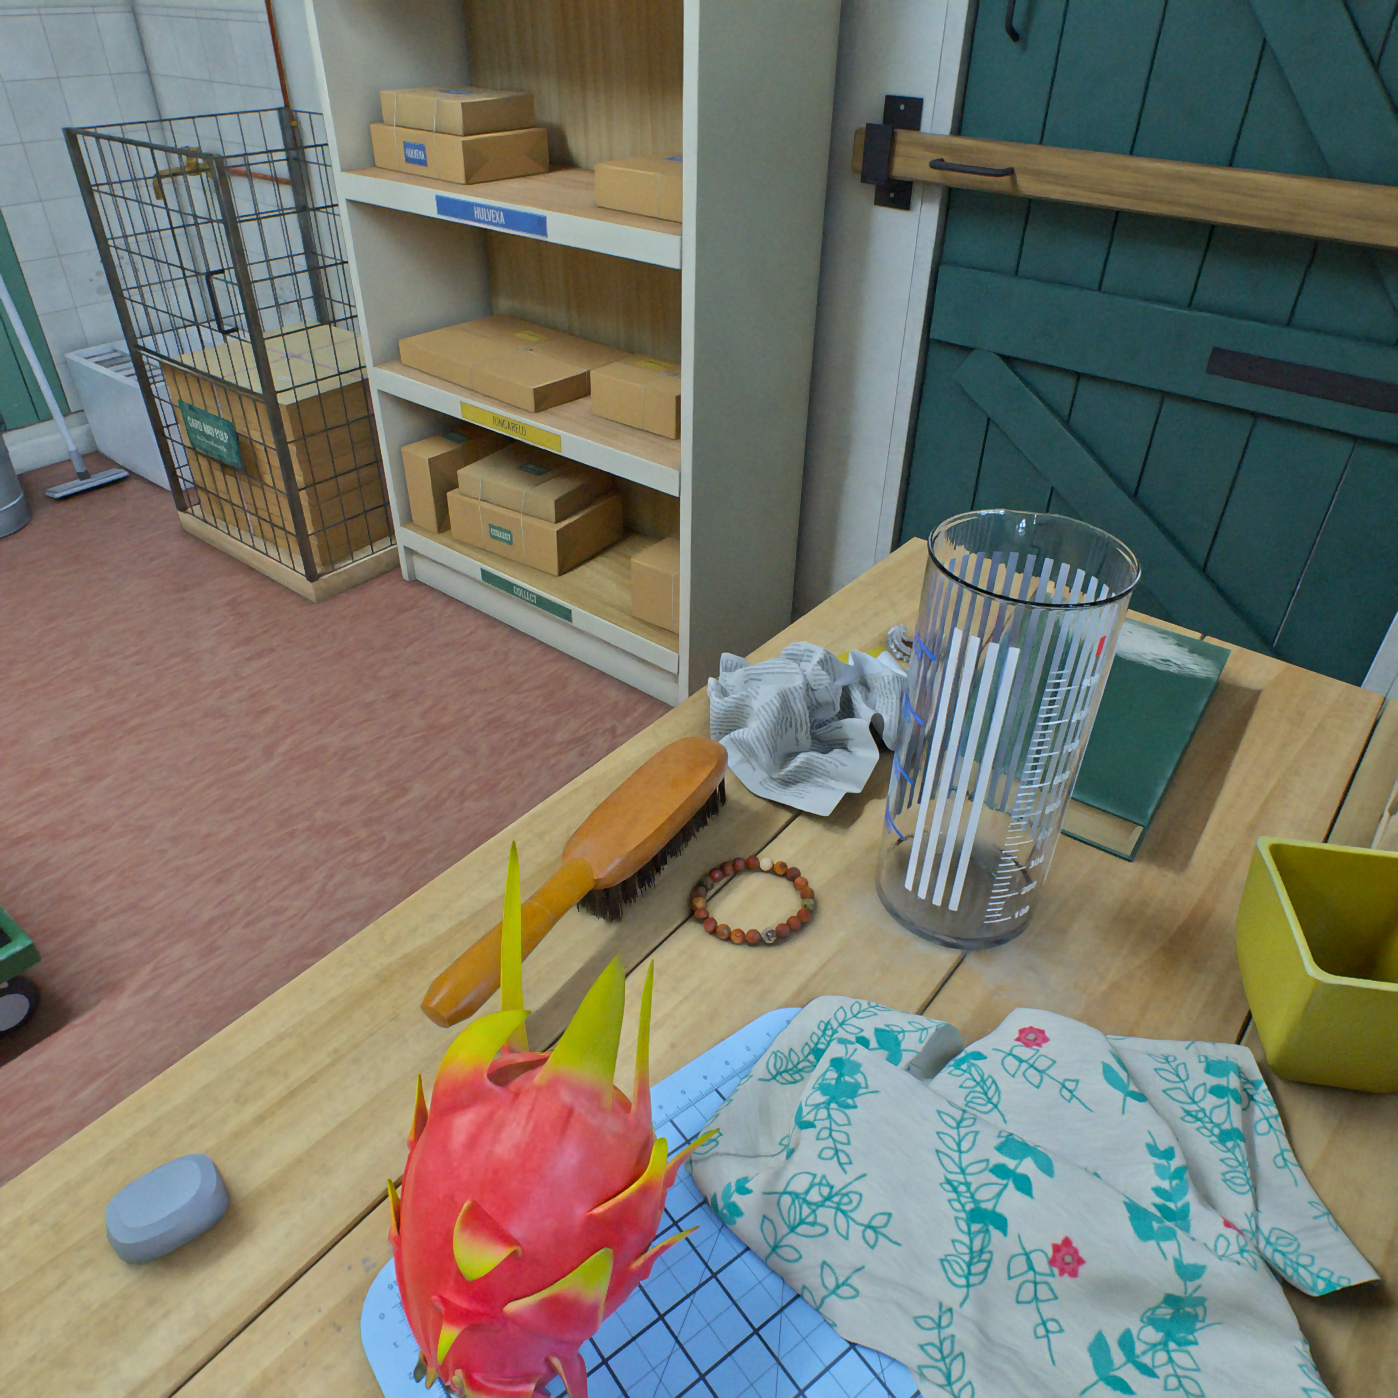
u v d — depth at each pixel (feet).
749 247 5.656
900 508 6.858
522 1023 1.342
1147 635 2.393
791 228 5.891
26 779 6.542
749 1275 1.300
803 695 2.080
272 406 7.387
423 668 7.625
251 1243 1.332
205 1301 1.273
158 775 6.593
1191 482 5.609
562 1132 1.134
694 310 5.497
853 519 7.070
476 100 6.323
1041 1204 1.272
